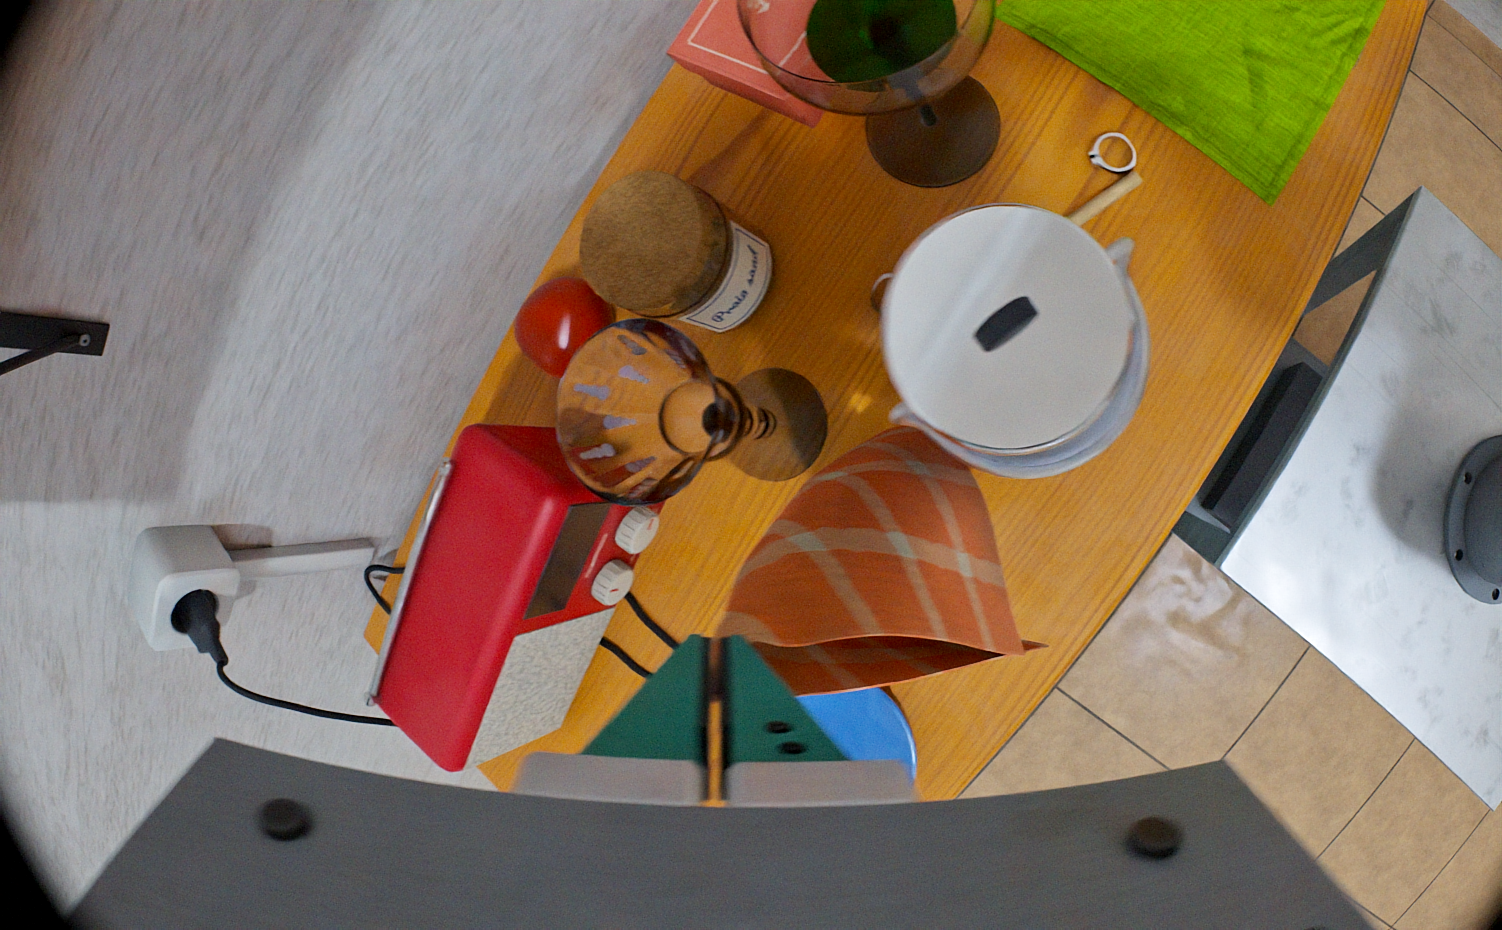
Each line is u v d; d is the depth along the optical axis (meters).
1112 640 1.178
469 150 0.437
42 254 0.224
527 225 0.524
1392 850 0.944
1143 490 0.402
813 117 0.461
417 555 0.403
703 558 0.490
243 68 0.274
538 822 0.073
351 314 0.435
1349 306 1.043
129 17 0.201
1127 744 1.159
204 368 0.355
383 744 0.771
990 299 0.179
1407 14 0.328
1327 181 0.361
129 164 0.247
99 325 0.273
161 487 0.363
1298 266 0.370
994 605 0.279
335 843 0.062
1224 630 1.112
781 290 0.476
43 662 0.309
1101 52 0.408
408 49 0.352
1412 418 0.424
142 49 0.218
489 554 0.391
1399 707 0.415
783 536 0.207
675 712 0.116
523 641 0.408
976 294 0.180
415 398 0.532
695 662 0.135
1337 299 1.051
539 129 0.474
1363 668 0.431
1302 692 1.053
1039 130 0.424
